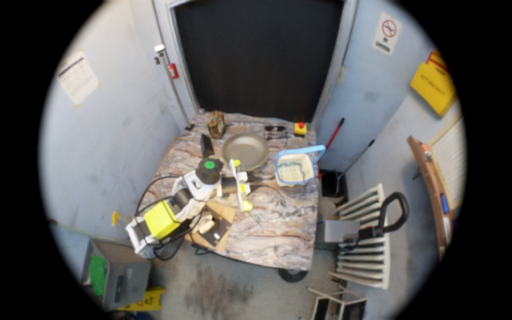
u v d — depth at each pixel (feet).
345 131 3.291
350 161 4.259
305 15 1.177
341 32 1.112
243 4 1.197
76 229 0.979
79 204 1.210
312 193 2.009
